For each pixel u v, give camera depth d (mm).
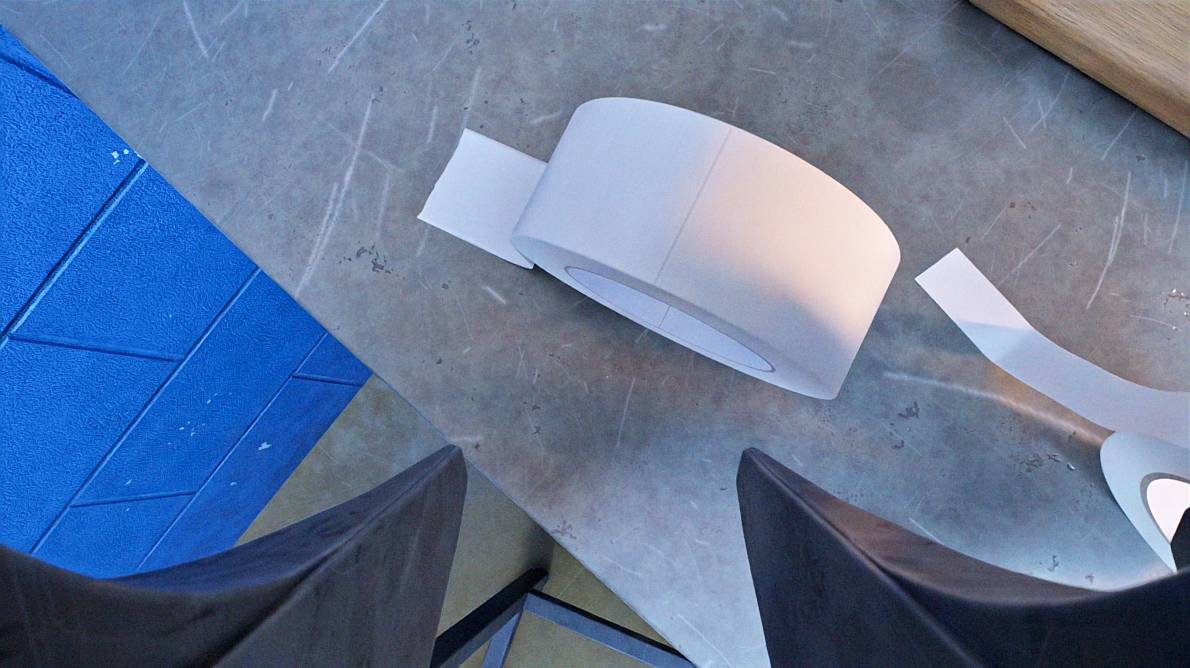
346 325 241
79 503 769
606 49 241
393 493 105
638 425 220
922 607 69
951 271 211
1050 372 194
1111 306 203
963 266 211
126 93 271
